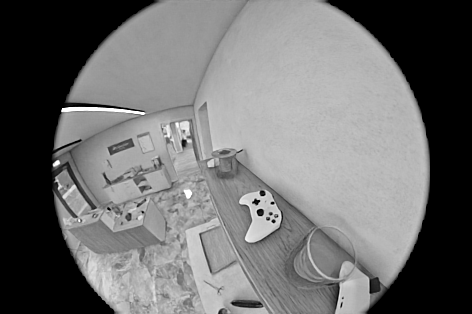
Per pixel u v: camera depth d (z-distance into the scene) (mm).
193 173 3781
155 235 1304
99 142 1468
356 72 66
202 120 1967
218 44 377
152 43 205
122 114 1161
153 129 2340
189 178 3482
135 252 1131
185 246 1473
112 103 587
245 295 452
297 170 255
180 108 2482
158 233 1407
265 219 220
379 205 85
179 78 761
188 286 896
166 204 2369
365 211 110
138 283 680
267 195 279
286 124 243
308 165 220
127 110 1003
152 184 2598
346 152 134
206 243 834
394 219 55
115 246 893
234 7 122
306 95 166
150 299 545
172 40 246
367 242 97
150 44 204
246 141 461
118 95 521
